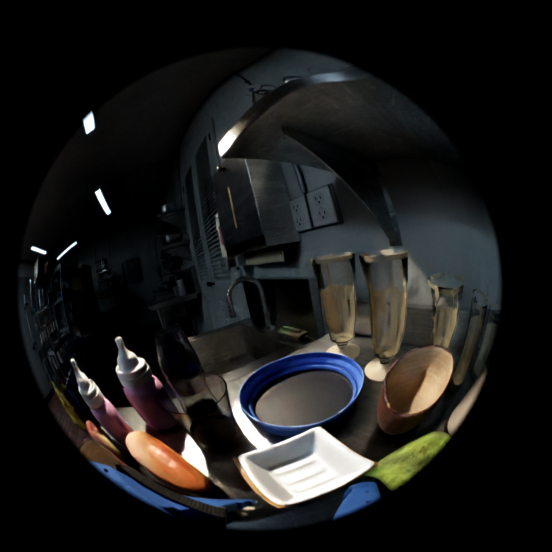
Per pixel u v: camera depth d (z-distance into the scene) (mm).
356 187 223
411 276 278
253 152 231
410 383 152
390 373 151
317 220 450
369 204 239
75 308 1936
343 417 181
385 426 96
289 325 642
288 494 50
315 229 479
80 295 2001
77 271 1924
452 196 75
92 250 3475
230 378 427
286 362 339
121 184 1882
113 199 2177
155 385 215
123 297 4116
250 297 846
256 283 668
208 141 878
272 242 494
